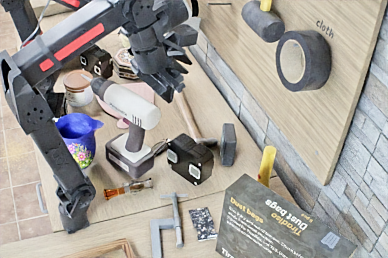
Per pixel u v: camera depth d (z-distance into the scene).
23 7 1.124
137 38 0.834
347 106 0.846
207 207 1.103
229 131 1.188
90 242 1.008
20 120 0.749
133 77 1.464
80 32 0.747
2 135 2.521
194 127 1.288
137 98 1.052
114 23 0.779
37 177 2.310
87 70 1.464
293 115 1.035
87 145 1.111
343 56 0.826
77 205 0.960
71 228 1.013
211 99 1.424
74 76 1.349
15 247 0.976
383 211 0.851
